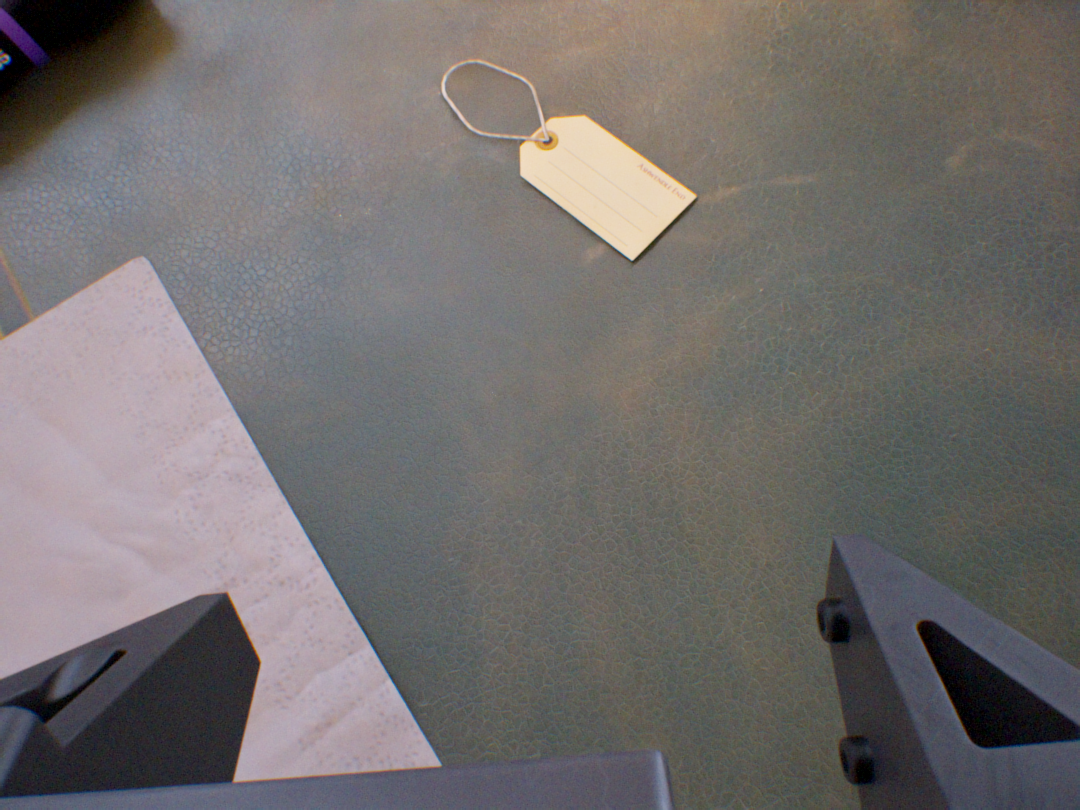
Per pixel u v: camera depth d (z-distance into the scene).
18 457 0.265
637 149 0.283
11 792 0.075
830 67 0.287
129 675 0.099
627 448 0.250
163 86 0.310
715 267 0.266
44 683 0.100
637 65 0.294
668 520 0.242
